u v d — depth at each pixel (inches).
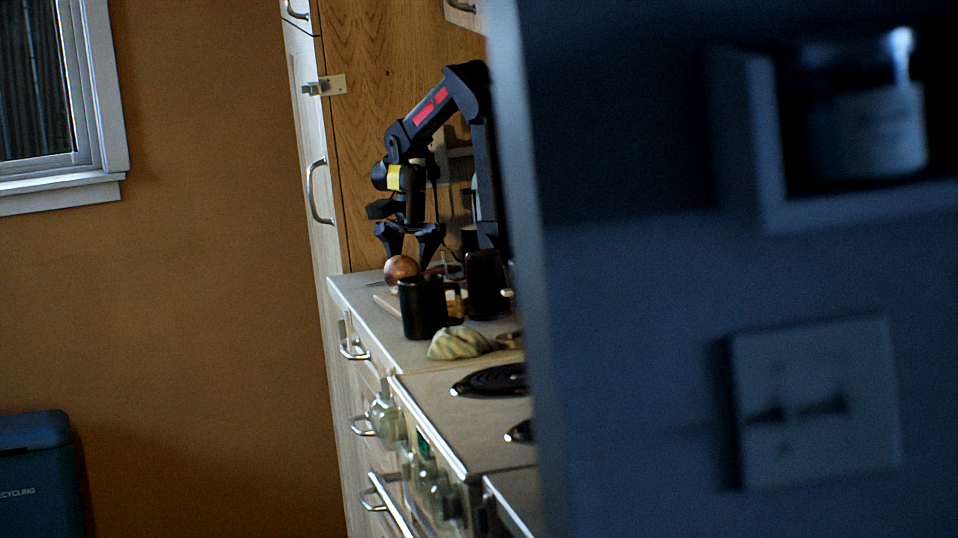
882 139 73.34
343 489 251.71
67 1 267.25
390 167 214.98
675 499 78.75
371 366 217.24
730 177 75.43
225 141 265.89
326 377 270.95
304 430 271.38
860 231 78.46
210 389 269.26
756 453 78.68
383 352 194.14
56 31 261.70
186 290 267.43
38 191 263.25
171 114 264.66
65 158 269.46
